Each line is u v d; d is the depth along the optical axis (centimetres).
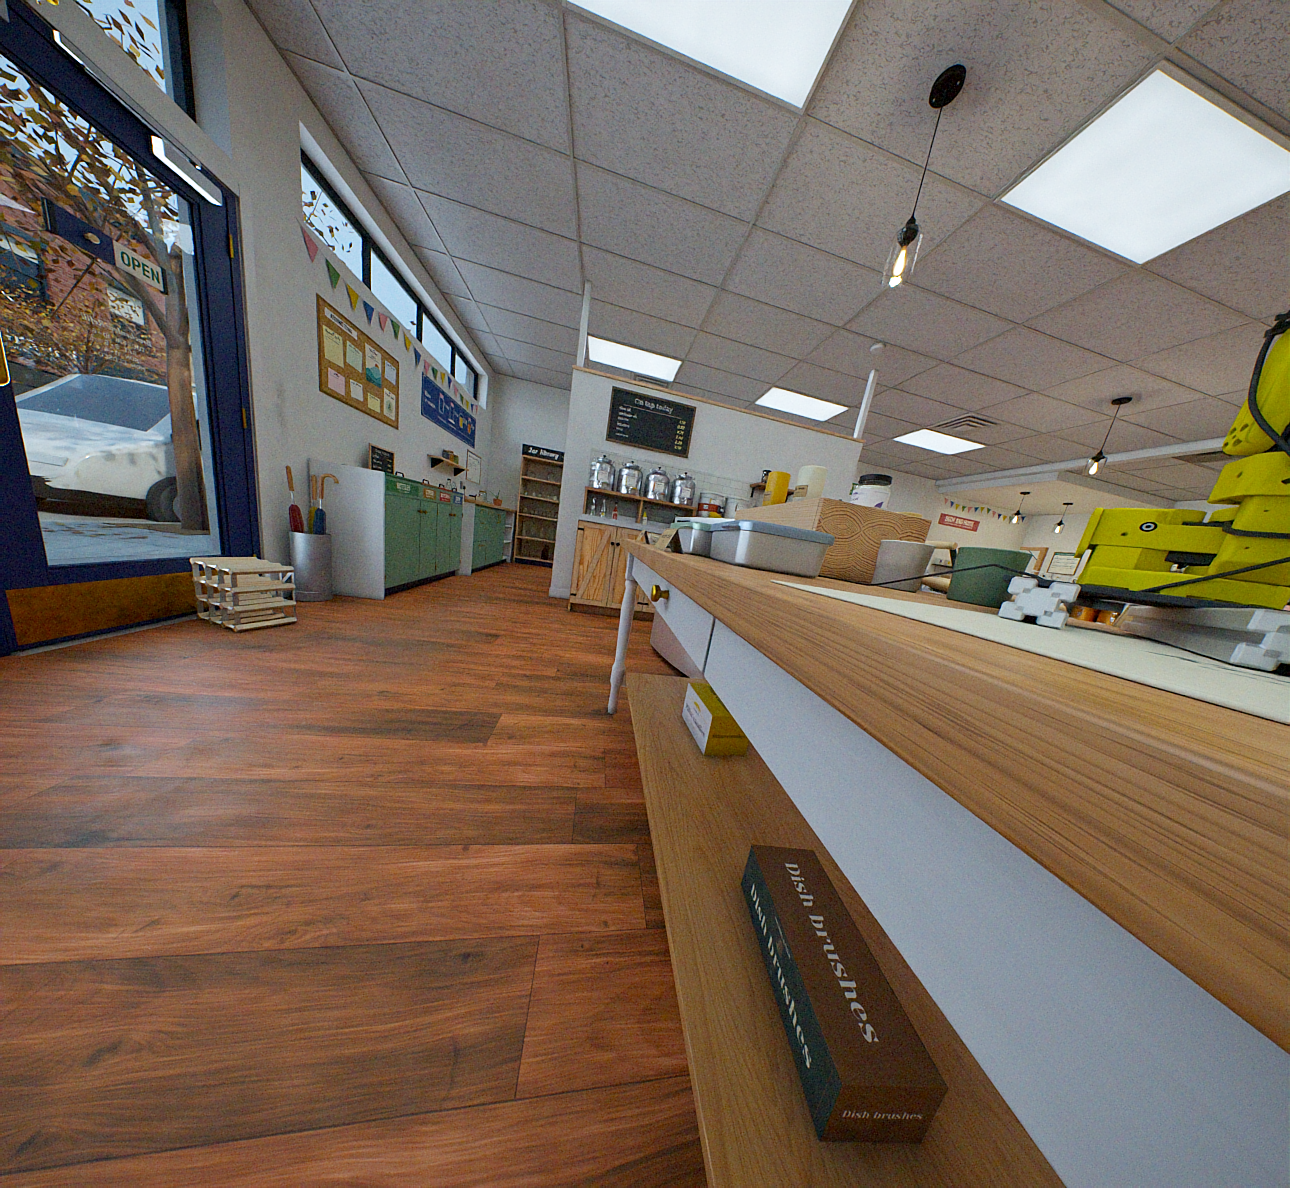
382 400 284.2
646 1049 51.3
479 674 159.6
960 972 11.4
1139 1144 7.7
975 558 46.8
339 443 246.0
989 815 6.6
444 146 207.2
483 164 214.0
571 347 415.6
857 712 10.0
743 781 86.6
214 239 158.1
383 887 66.6
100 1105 39.8
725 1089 36.5
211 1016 47.5
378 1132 41.0
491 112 185.5
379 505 233.2
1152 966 7.8
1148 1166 7.5
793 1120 35.2
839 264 241.6
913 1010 46.0
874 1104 33.3
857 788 16.4
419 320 344.5
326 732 105.6
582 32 149.7
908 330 293.9
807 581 31.8
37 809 70.1
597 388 315.6
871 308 276.7
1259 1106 6.5
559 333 389.4
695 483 348.4
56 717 94.0
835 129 167.6
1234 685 9.9
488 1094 45.0
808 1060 37.3
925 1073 34.1
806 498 77.4
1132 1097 7.8
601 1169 41.0
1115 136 153.0
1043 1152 9.1
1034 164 168.1
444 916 63.6
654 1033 53.1
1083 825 5.4
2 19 100.9
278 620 174.4
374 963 55.6
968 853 11.6
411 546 275.6
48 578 123.0
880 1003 39.1
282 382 198.7
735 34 141.9
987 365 321.4
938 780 7.6
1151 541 26.6
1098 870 5.2
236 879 63.9
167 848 67.0
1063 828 5.6
